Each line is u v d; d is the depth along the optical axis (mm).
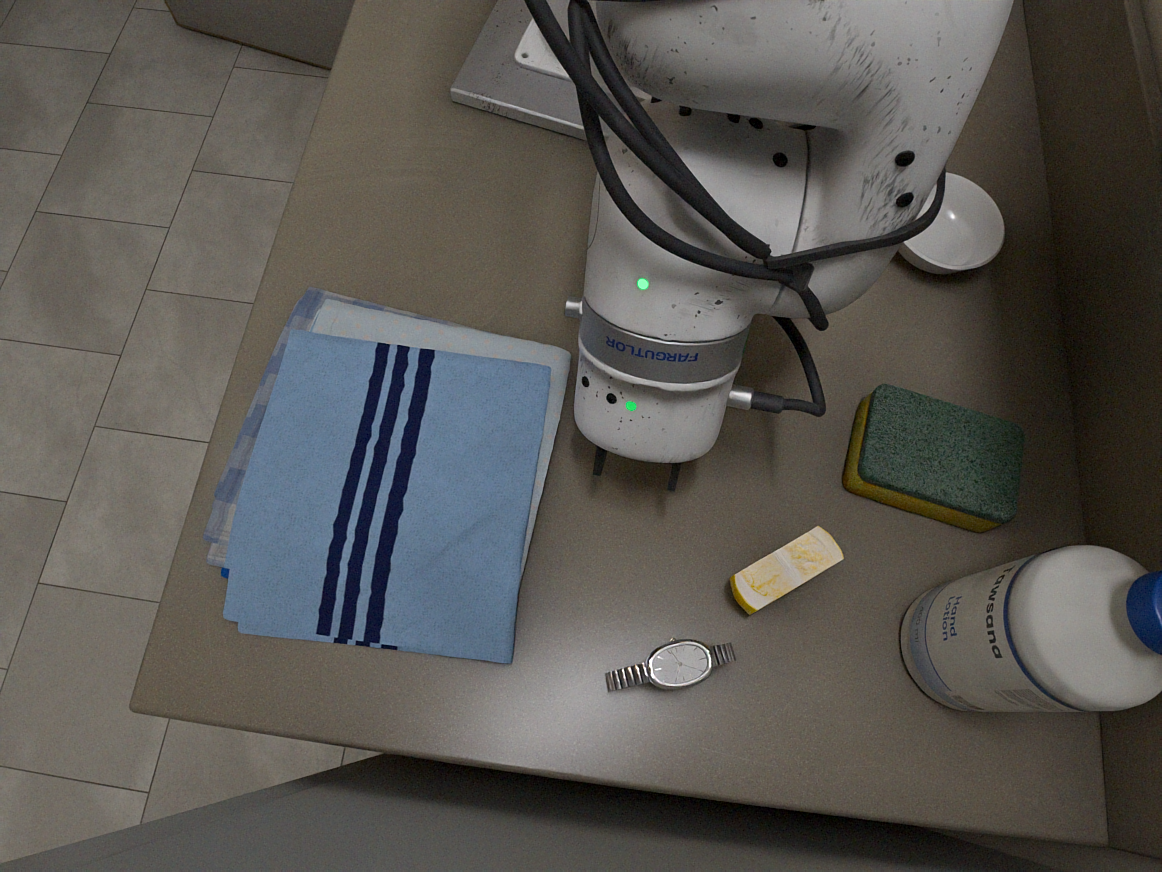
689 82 225
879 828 559
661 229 261
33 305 1449
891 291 507
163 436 1369
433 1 580
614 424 352
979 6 196
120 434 1367
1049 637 303
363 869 228
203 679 406
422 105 545
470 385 452
